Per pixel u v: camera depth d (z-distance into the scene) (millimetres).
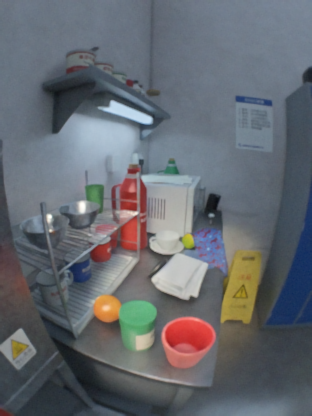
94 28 656
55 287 450
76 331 412
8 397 137
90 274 605
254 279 1308
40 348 257
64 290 479
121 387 512
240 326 1284
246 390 686
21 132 490
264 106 1215
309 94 731
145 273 724
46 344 275
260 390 649
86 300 552
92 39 674
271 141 1270
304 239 945
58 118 608
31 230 470
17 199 515
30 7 303
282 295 1064
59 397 414
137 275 710
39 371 237
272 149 1283
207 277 692
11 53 349
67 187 744
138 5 972
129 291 618
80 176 816
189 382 289
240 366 900
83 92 556
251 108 1256
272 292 1180
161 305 555
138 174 719
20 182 520
